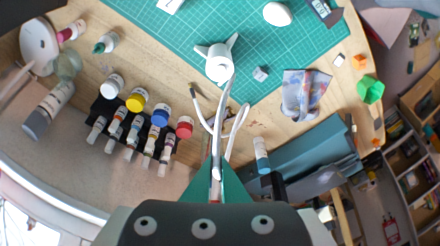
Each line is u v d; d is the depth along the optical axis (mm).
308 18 242
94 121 358
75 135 349
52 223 264
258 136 469
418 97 942
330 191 697
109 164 388
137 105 327
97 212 270
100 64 296
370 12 253
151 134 392
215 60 221
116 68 307
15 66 237
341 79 333
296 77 329
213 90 359
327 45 276
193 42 280
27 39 185
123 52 284
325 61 304
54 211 289
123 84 330
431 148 882
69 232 292
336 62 301
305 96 333
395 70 1025
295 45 282
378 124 439
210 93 365
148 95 358
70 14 204
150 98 368
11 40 155
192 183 127
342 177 472
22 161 199
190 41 279
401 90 1178
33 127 196
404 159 1155
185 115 408
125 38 265
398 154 1246
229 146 265
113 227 52
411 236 682
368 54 279
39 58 229
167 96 367
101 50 226
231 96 368
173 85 347
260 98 372
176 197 481
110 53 282
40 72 257
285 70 318
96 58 284
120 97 361
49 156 266
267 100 380
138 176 433
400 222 889
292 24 254
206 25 259
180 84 346
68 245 263
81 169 321
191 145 492
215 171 181
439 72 703
